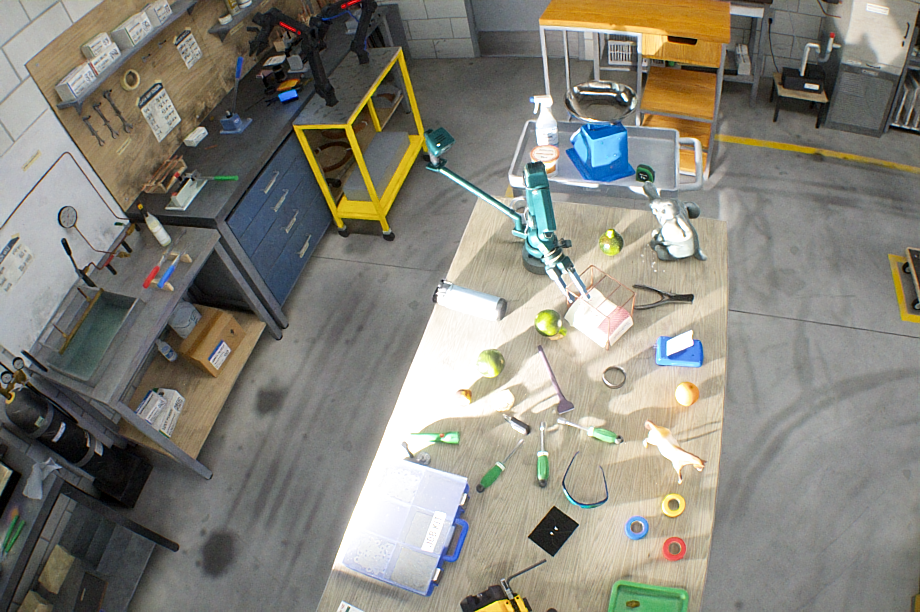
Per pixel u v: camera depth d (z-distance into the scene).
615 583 1.271
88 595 2.086
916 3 2.334
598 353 1.732
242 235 2.639
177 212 2.489
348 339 2.974
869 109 3.369
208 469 2.568
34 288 2.126
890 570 1.693
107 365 2.035
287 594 2.176
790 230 2.859
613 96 2.119
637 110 3.041
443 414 1.705
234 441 2.705
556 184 2.216
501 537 1.439
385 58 3.047
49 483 1.667
